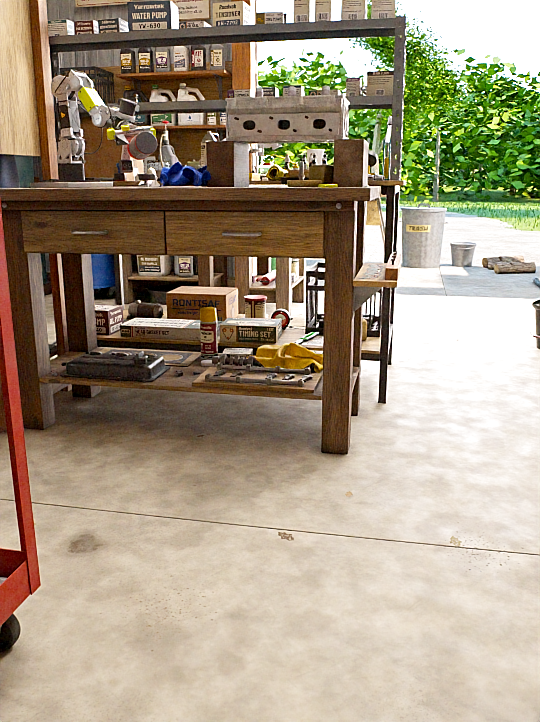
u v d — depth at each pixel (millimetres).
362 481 2030
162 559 1612
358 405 2608
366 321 2814
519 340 3811
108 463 2163
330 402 2192
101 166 2973
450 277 6293
